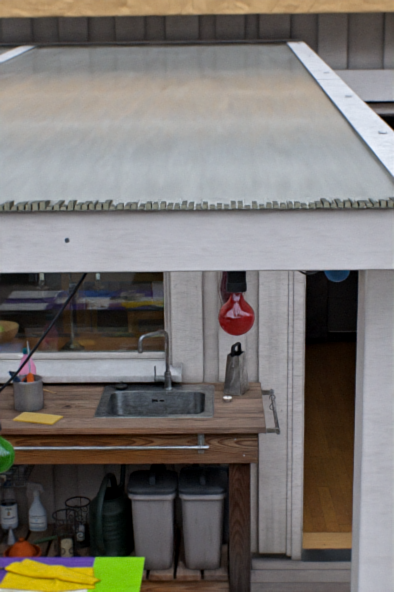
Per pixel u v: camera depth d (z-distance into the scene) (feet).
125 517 14.399
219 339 15.088
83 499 15.733
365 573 5.935
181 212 4.928
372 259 4.962
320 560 15.863
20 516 15.900
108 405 14.312
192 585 14.091
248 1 13.204
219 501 13.841
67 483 15.754
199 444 13.450
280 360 15.144
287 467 15.542
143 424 13.433
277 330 15.037
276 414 13.987
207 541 14.002
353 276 27.926
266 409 15.328
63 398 14.547
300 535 15.804
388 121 26.932
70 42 14.039
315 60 11.129
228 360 14.566
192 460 13.516
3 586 9.681
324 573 15.470
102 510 14.038
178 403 14.811
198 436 13.424
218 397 14.502
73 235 4.965
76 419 13.660
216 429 13.307
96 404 14.266
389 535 5.876
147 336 14.414
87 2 13.253
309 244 4.951
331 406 23.114
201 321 15.030
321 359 26.867
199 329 15.059
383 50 14.119
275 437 15.429
